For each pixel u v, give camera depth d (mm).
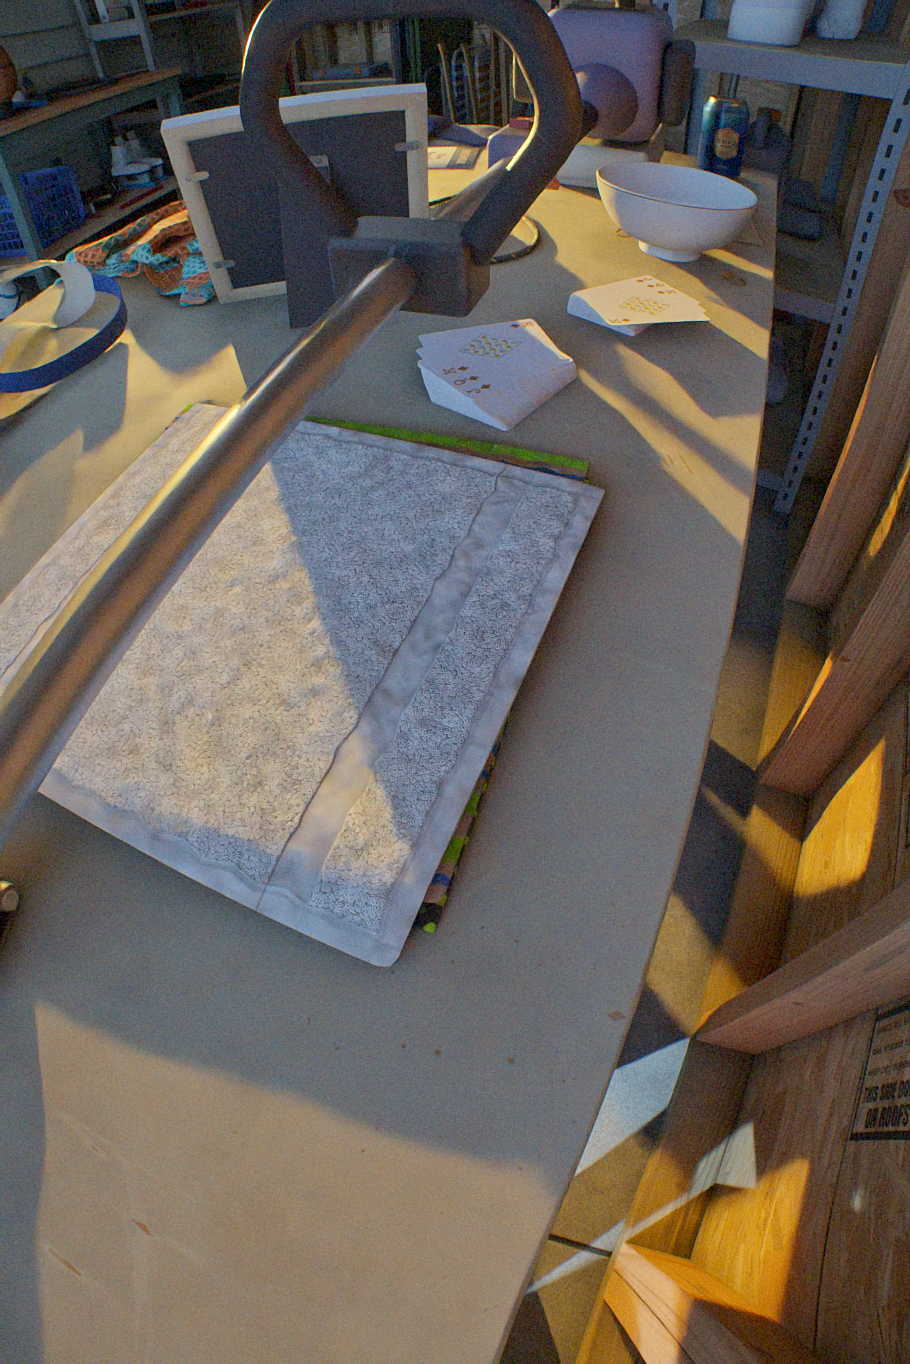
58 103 1974
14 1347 169
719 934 945
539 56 237
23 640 335
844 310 1057
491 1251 189
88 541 377
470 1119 219
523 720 316
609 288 539
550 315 540
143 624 223
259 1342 170
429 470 397
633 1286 561
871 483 1006
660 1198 704
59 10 2243
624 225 591
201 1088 225
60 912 266
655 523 389
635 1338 493
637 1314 515
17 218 2030
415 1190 203
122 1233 189
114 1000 244
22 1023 235
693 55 632
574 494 381
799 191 1336
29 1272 180
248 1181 204
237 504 387
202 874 265
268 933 262
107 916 265
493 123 3033
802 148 2822
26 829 289
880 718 810
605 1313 622
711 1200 690
